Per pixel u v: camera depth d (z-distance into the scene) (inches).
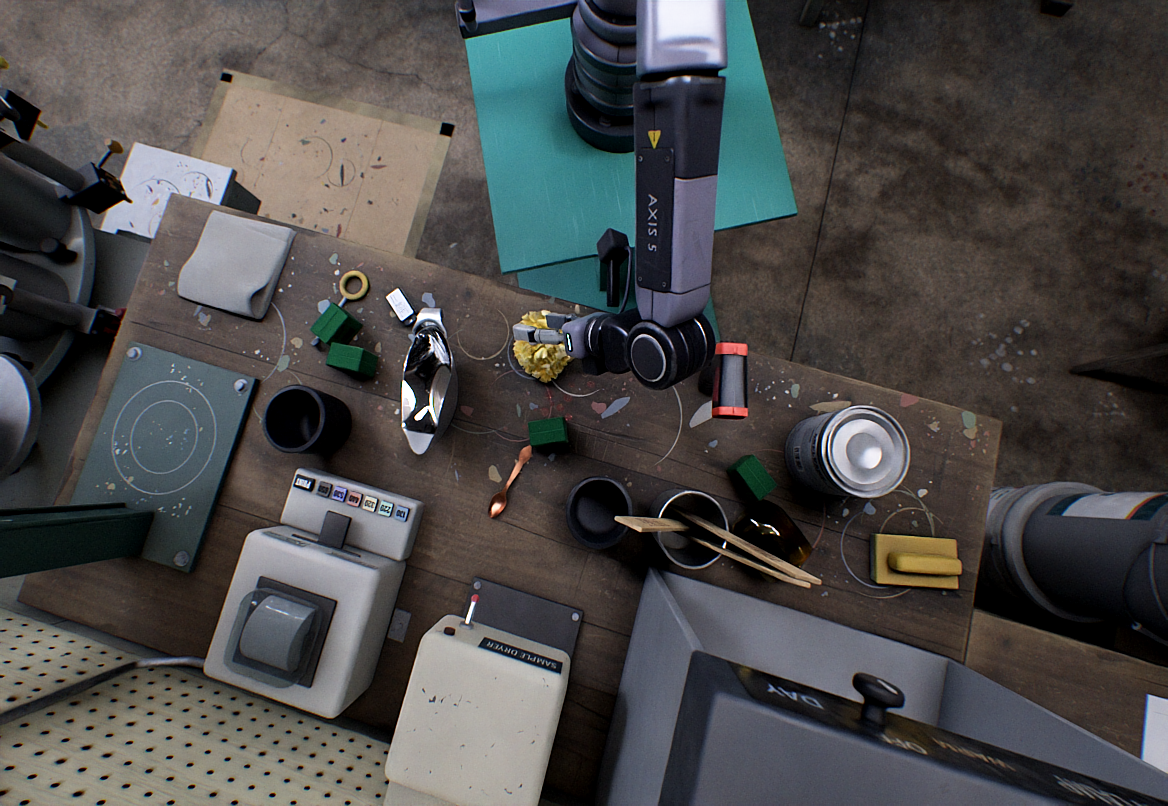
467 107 71.36
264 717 25.92
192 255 31.20
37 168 31.42
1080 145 67.20
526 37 36.43
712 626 27.24
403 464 29.49
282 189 70.79
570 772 27.02
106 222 48.69
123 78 74.10
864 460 23.93
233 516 29.48
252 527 29.36
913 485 28.23
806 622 27.08
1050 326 64.28
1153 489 61.29
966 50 69.56
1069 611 46.33
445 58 72.49
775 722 11.17
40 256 34.25
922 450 28.46
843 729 11.33
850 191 67.60
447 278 30.85
